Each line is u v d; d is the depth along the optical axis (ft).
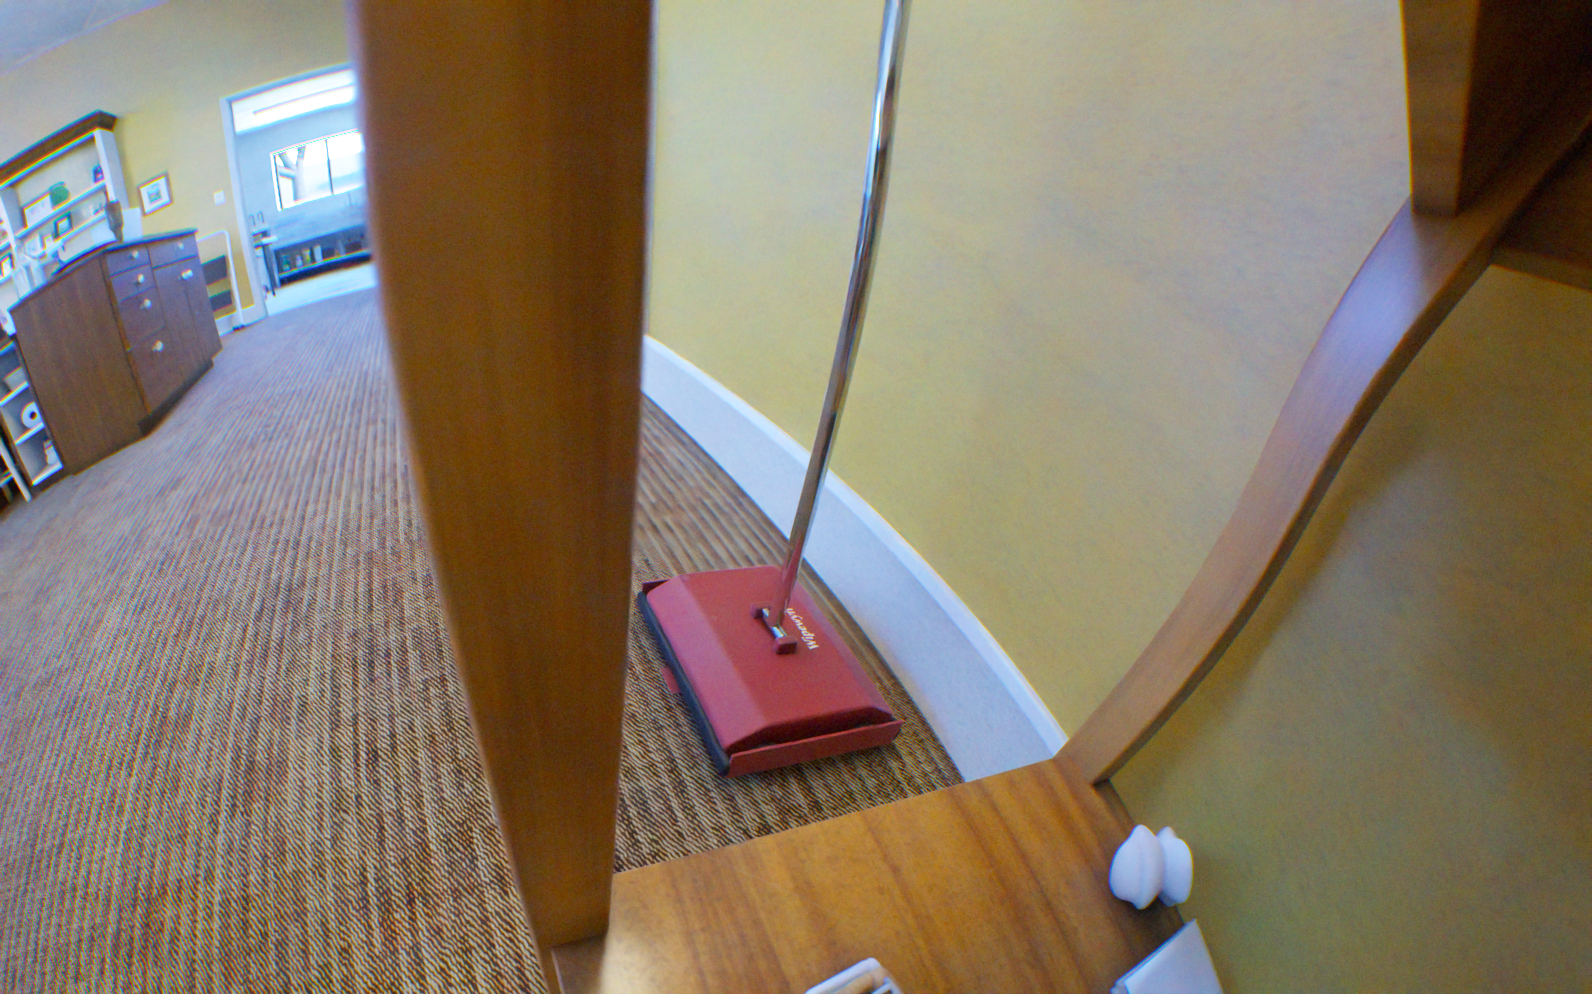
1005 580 1.499
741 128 1.266
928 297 1.196
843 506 2.145
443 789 1.896
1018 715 1.584
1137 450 0.813
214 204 5.065
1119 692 0.975
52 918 1.631
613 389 0.248
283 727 2.044
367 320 6.161
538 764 0.519
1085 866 1.022
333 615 2.366
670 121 1.611
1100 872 1.014
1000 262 0.831
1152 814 1.155
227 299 7.369
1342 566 0.326
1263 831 0.764
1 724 2.168
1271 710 0.679
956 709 1.879
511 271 0.181
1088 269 0.569
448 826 1.827
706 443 3.129
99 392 3.572
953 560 1.699
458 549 0.313
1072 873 1.015
